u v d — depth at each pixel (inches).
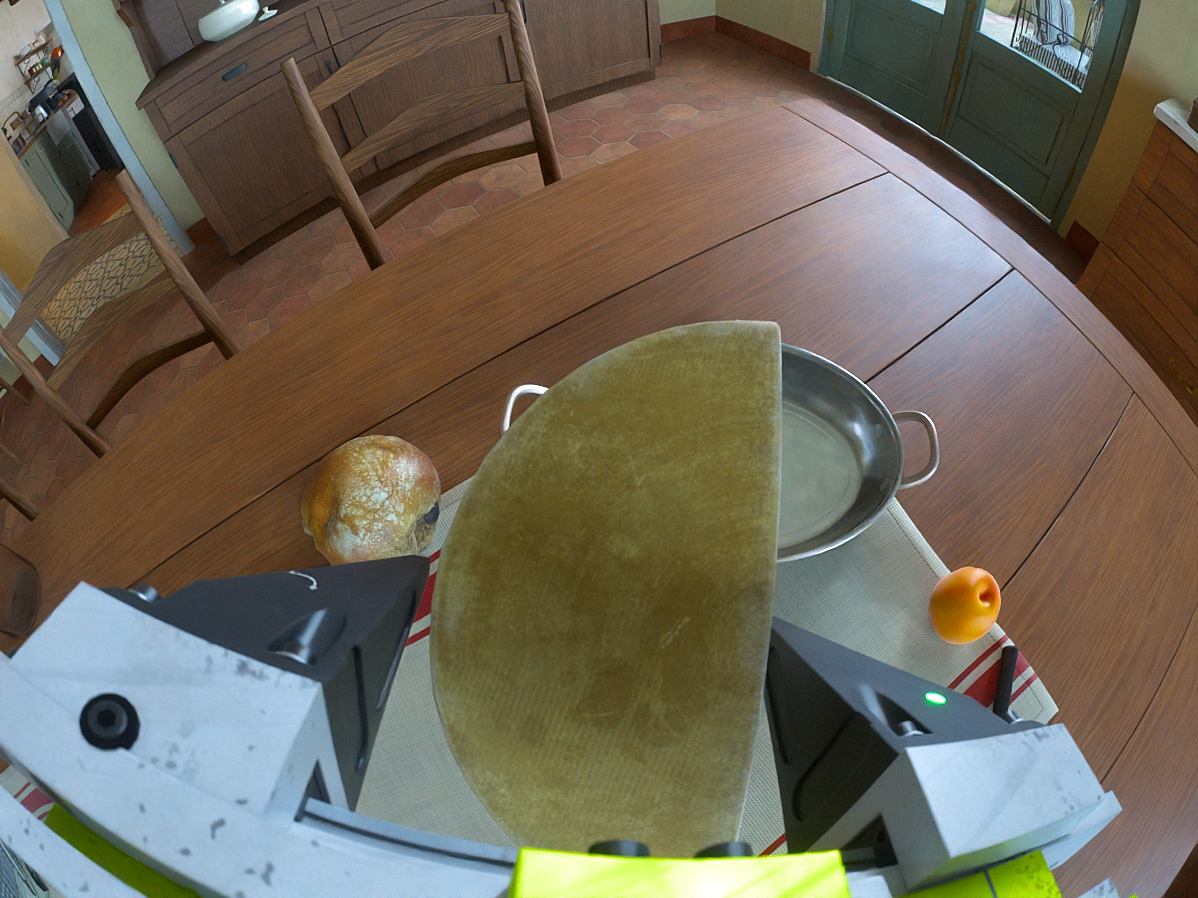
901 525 13.64
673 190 21.68
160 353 29.04
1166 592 10.80
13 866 6.77
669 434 4.50
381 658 3.38
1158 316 39.03
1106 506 12.81
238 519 15.73
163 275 77.02
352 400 17.64
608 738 3.92
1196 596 10.31
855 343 16.91
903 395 15.74
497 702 4.02
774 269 18.86
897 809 2.28
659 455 4.46
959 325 16.96
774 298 18.15
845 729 3.13
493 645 4.13
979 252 18.86
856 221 20.04
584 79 79.76
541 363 17.59
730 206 20.87
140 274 79.47
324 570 3.78
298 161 65.27
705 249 19.64
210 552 15.19
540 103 33.26
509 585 4.25
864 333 17.09
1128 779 8.22
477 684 4.06
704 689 3.97
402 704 12.54
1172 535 11.67
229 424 17.80
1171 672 9.40
